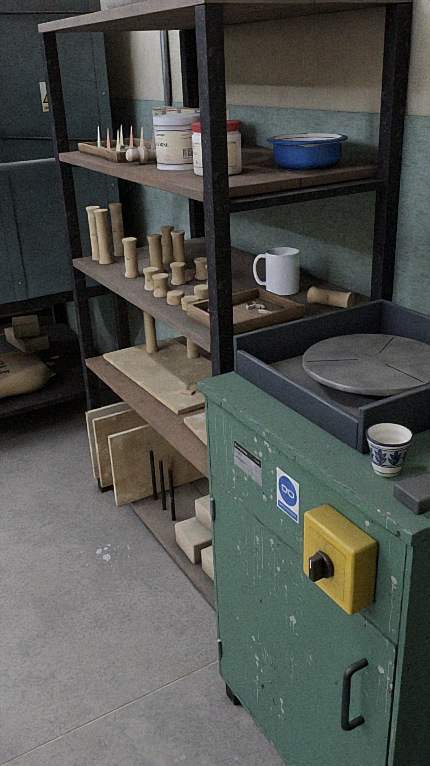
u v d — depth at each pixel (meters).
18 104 2.226
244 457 1.215
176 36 2.115
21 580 2.005
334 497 0.999
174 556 1.900
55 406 3.024
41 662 1.726
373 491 0.939
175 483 2.190
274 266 1.640
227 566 1.398
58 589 1.964
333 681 1.131
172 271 1.769
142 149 1.619
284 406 1.178
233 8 1.254
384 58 1.365
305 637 1.179
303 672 1.217
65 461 2.599
